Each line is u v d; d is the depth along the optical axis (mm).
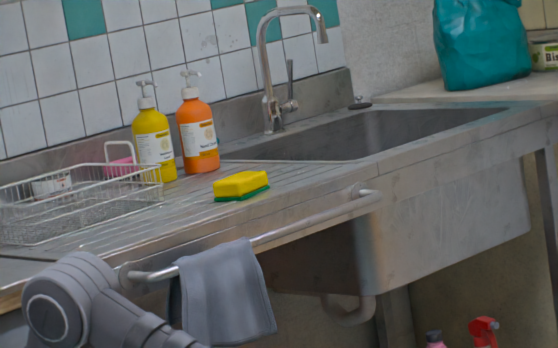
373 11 3881
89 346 1149
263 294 2672
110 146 3296
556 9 4160
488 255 3766
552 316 3669
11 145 3142
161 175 3134
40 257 2585
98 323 1097
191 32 3464
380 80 3902
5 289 2406
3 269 2533
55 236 2774
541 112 3335
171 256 2635
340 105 3773
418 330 3988
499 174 3318
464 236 3241
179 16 3441
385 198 2999
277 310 3668
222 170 3192
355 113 3655
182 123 3179
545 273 3655
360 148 3664
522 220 3375
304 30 3705
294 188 2835
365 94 3865
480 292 3811
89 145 3258
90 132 3278
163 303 3429
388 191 3005
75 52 3248
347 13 3817
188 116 3170
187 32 3456
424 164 3076
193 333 2566
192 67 3468
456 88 3746
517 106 3369
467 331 3870
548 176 3389
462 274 3839
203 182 3075
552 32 4176
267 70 3515
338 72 3767
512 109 3339
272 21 3633
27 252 2640
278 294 3669
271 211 2793
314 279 3164
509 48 3747
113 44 3316
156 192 3050
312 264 3158
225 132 3519
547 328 3688
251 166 3172
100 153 3278
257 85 3607
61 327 1098
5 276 2477
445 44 3741
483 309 3816
